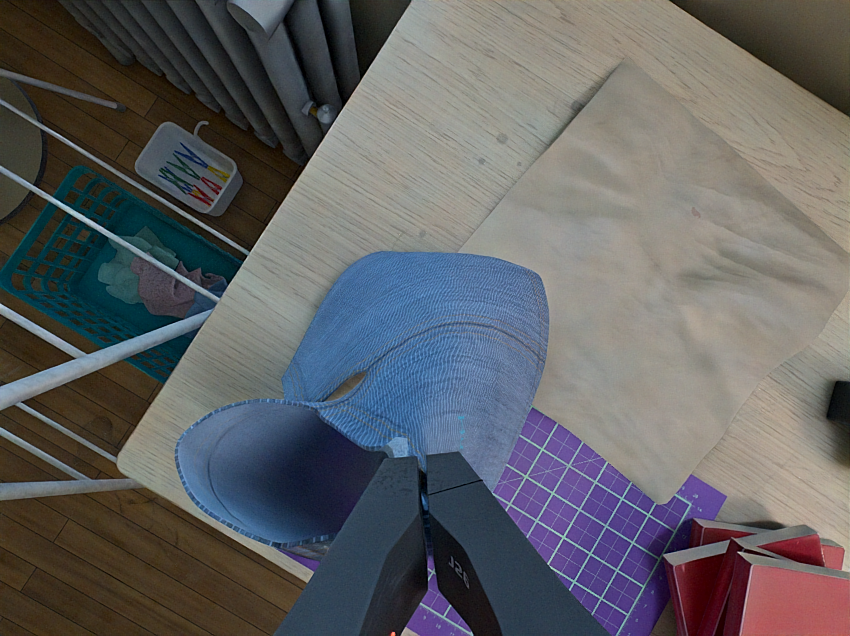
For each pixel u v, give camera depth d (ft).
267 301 1.359
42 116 3.698
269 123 2.902
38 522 3.617
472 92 1.407
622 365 1.357
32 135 3.597
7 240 3.659
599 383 1.345
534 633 0.298
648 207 1.416
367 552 0.360
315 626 0.314
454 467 0.430
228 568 3.681
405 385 0.680
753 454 1.423
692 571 1.282
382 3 2.365
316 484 0.976
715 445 1.418
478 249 1.386
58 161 3.695
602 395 1.350
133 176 3.722
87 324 3.241
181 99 3.758
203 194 3.669
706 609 1.277
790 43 1.445
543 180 1.402
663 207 1.402
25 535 3.610
